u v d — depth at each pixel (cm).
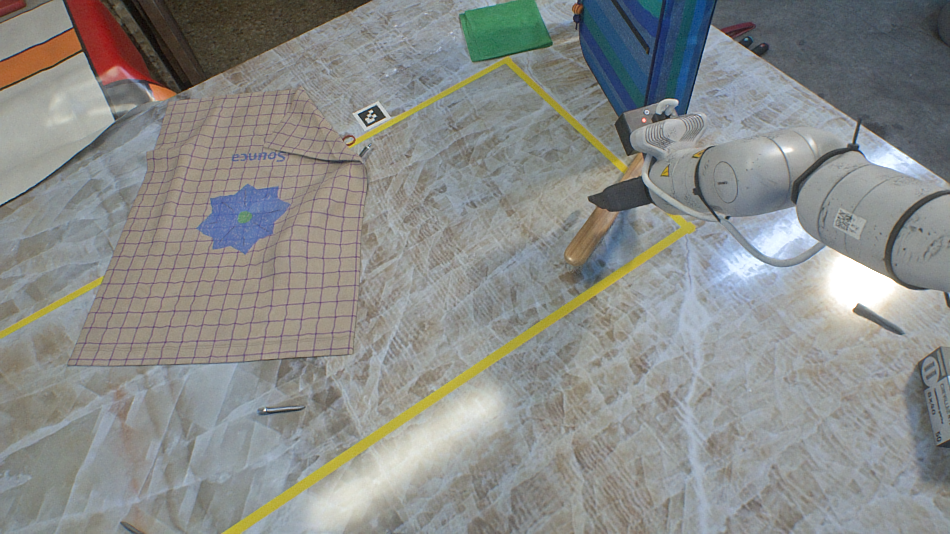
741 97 98.0
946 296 42.3
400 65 110.5
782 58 209.6
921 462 66.9
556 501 68.5
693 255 83.5
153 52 158.4
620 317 79.7
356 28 117.5
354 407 76.8
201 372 81.5
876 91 197.5
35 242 96.7
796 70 206.0
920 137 185.9
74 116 114.6
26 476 76.3
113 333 85.9
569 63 106.3
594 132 97.2
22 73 117.2
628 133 72.4
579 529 66.7
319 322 83.5
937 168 179.3
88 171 104.0
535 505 68.5
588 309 80.7
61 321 88.1
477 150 97.7
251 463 74.3
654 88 84.0
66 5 127.3
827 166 46.6
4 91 114.8
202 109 109.2
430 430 74.2
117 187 101.3
